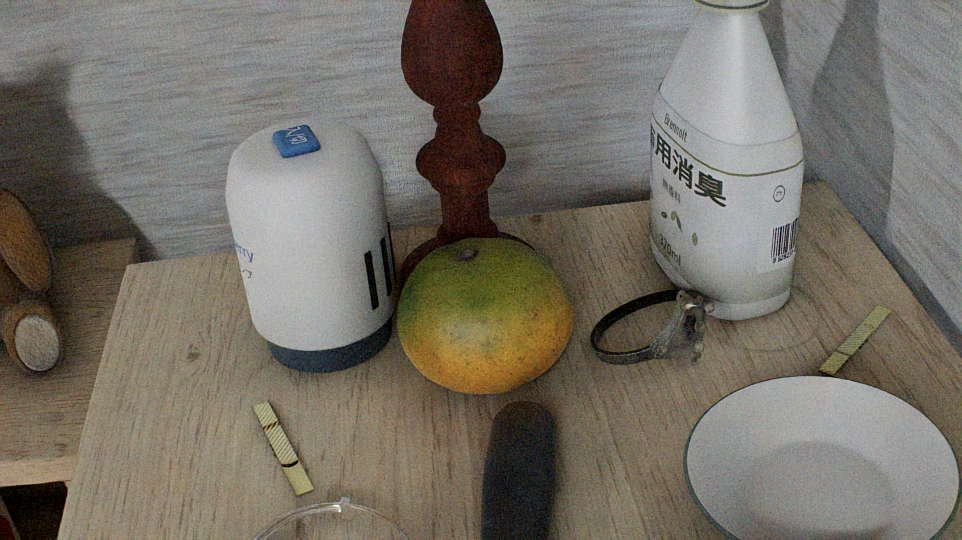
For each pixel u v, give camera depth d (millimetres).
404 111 930
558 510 443
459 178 531
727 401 454
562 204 1002
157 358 546
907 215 584
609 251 603
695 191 515
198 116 906
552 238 618
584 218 634
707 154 498
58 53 856
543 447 450
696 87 504
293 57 889
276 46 882
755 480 437
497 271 478
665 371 513
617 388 505
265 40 878
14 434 724
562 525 436
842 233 604
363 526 442
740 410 455
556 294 486
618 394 502
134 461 481
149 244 968
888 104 589
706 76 496
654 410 490
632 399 498
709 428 444
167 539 440
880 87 596
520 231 627
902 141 578
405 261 592
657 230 571
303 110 917
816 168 713
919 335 522
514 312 471
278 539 437
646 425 482
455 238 562
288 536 439
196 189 944
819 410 457
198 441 491
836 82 658
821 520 416
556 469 463
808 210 627
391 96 921
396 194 974
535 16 898
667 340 499
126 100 888
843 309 544
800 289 562
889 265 575
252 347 549
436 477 463
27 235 765
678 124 518
